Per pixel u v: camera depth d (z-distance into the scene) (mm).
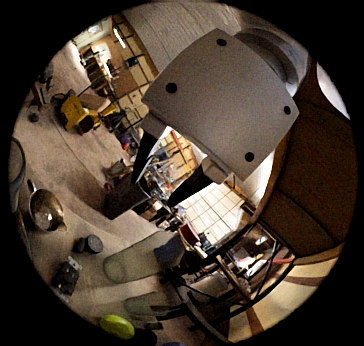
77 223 162
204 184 86
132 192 1161
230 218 5680
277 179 615
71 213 159
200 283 1263
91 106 1100
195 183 87
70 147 933
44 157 399
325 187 208
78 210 714
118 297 94
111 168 1930
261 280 1024
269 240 2311
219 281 1141
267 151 52
